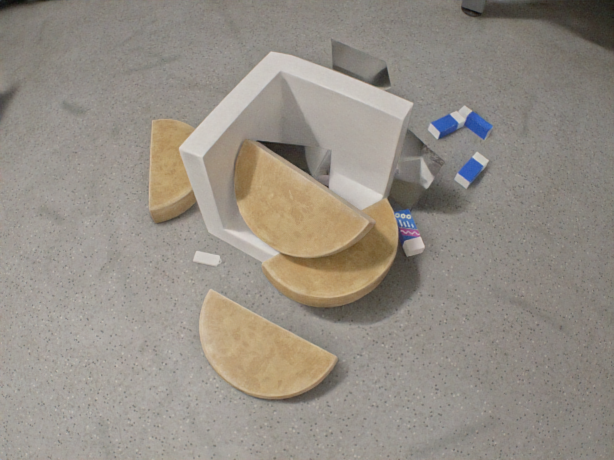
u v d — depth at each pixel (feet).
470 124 1.829
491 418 1.277
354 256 1.350
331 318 1.458
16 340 1.398
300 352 1.308
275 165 1.289
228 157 1.297
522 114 1.909
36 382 1.327
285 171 1.277
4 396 1.291
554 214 1.644
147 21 2.273
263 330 1.340
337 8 2.286
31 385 1.320
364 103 1.253
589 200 1.678
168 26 2.235
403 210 1.601
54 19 2.379
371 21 2.226
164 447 1.247
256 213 1.314
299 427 1.287
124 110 1.923
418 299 1.485
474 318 1.447
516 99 1.957
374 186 1.550
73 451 1.219
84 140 1.843
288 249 1.278
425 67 2.045
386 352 1.400
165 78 2.018
